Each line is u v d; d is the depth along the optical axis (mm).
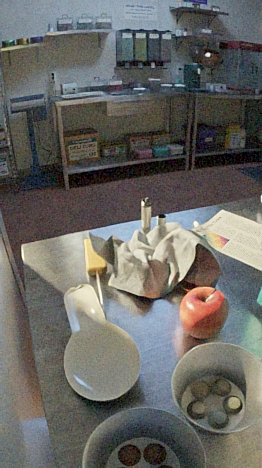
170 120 3475
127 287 432
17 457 185
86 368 323
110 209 2540
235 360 295
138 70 3072
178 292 436
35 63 2660
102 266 466
